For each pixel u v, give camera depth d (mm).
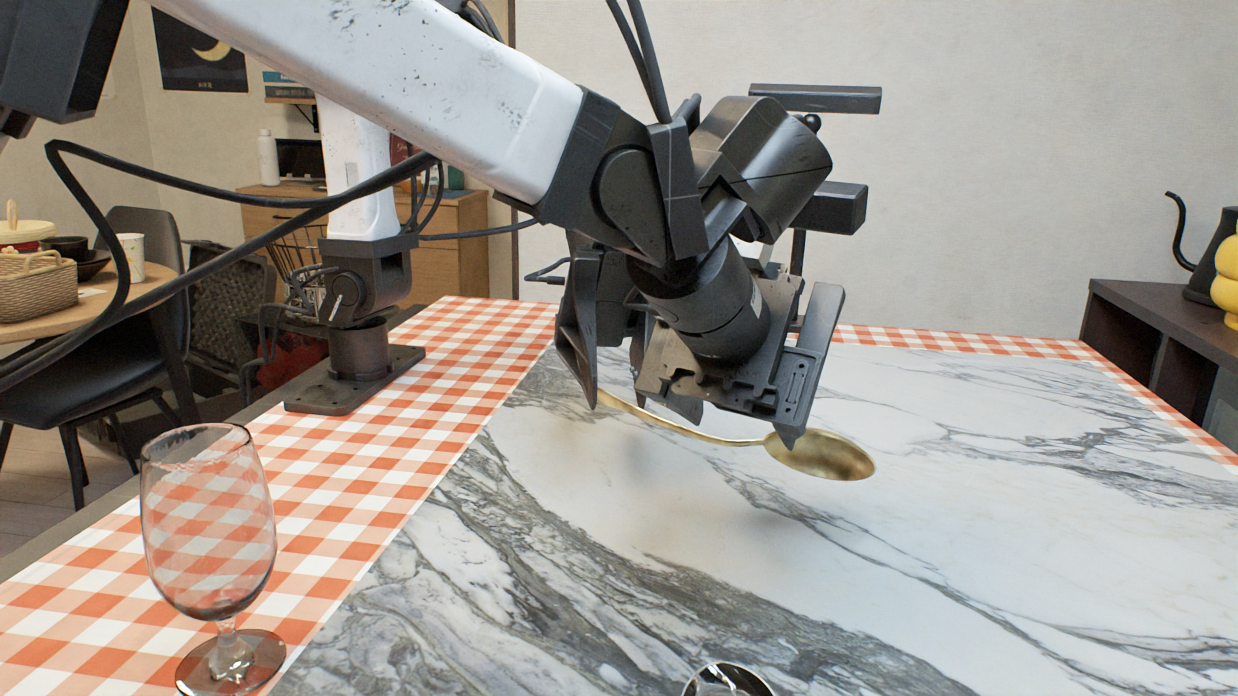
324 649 449
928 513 620
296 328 2081
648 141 356
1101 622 495
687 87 1507
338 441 712
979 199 1484
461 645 456
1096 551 574
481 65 321
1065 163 1440
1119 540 590
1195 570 555
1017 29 1386
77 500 1891
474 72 321
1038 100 1416
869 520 606
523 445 715
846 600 508
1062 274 1501
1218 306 1175
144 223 2124
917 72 1434
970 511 625
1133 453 740
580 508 610
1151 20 1349
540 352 972
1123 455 735
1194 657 466
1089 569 552
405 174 377
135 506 593
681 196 357
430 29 310
